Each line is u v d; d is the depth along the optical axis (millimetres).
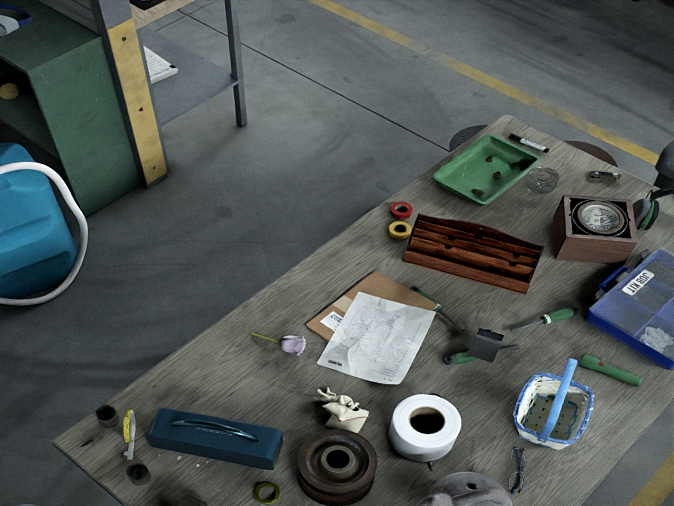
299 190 3672
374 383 2186
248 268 3393
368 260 2447
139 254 3429
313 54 4278
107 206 3593
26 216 2928
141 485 1996
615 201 2449
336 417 2088
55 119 3046
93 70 3023
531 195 2623
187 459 2043
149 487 1996
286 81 4139
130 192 3647
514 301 2362
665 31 4454
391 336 2274
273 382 2183
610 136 3927
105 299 3283
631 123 3987
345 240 2494
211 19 4451
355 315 2315
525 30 4438
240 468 2030
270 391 2166
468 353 2185
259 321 2304
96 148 3306
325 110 4008
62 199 3614
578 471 2041
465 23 4468
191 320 3227
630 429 2115
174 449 2040
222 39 4344
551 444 2028
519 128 2819
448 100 4070
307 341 2265
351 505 1976
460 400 2159
